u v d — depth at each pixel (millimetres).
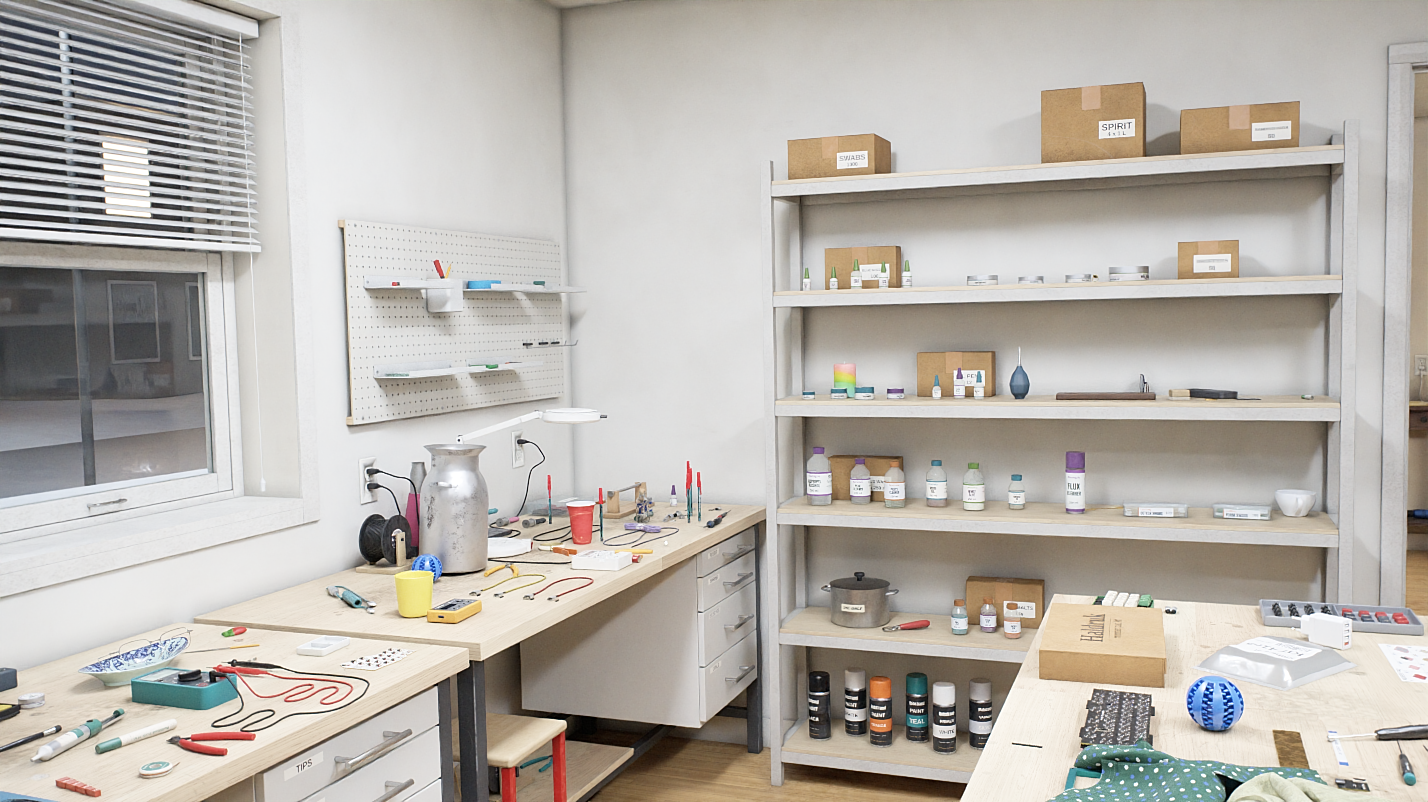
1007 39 3589
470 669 2358
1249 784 1286
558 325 4045
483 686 2388
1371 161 3272
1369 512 3333
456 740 2545
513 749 2484
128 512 2634
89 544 2331
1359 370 3318
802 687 3919
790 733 3788
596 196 4104
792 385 3859
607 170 4083
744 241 3926
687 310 4014
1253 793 1269
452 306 3323
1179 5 3415
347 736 1999
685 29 3948
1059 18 3532
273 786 1837
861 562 3861
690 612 3496
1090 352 3567
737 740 4049
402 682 2089
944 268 3702
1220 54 3386
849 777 3732
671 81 3978
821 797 3581
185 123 2655
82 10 2422
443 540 2922
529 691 3708
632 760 3588
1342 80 3283
